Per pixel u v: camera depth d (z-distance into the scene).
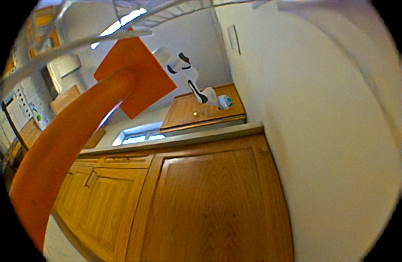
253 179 0.447
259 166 0.477
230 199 0.409
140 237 0.334
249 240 0.274
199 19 1.538
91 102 0.260
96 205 0.471
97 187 0.579
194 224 0.363
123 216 0.416
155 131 2.266
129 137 2.416
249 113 1.001
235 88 1.652
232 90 1.627
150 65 0.455
